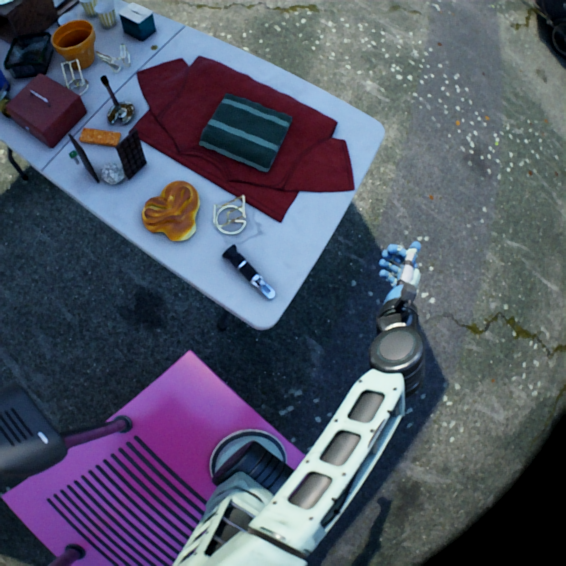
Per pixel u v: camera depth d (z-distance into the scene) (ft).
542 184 5.572
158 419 3.077
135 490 2.765
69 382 5.146
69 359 5.302
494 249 5.233
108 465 2.893
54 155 3.939
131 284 5.742
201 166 3.688
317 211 3.398
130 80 4.265
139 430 3.041
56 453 1.103
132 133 3.308
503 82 6.751
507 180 5.738
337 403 4.642
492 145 6.097
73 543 2.497
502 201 5.578
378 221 5.760
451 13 7.823
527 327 4.493
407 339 1.417
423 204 5.782
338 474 1.061
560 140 5.927
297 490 1.119
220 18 8.049
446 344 4.727
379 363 1.403
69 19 4.616
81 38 4.401
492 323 4.696
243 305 3.110
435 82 6.864
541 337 4.330
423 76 6.951
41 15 4.649
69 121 3.955
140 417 3.097
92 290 5.749
